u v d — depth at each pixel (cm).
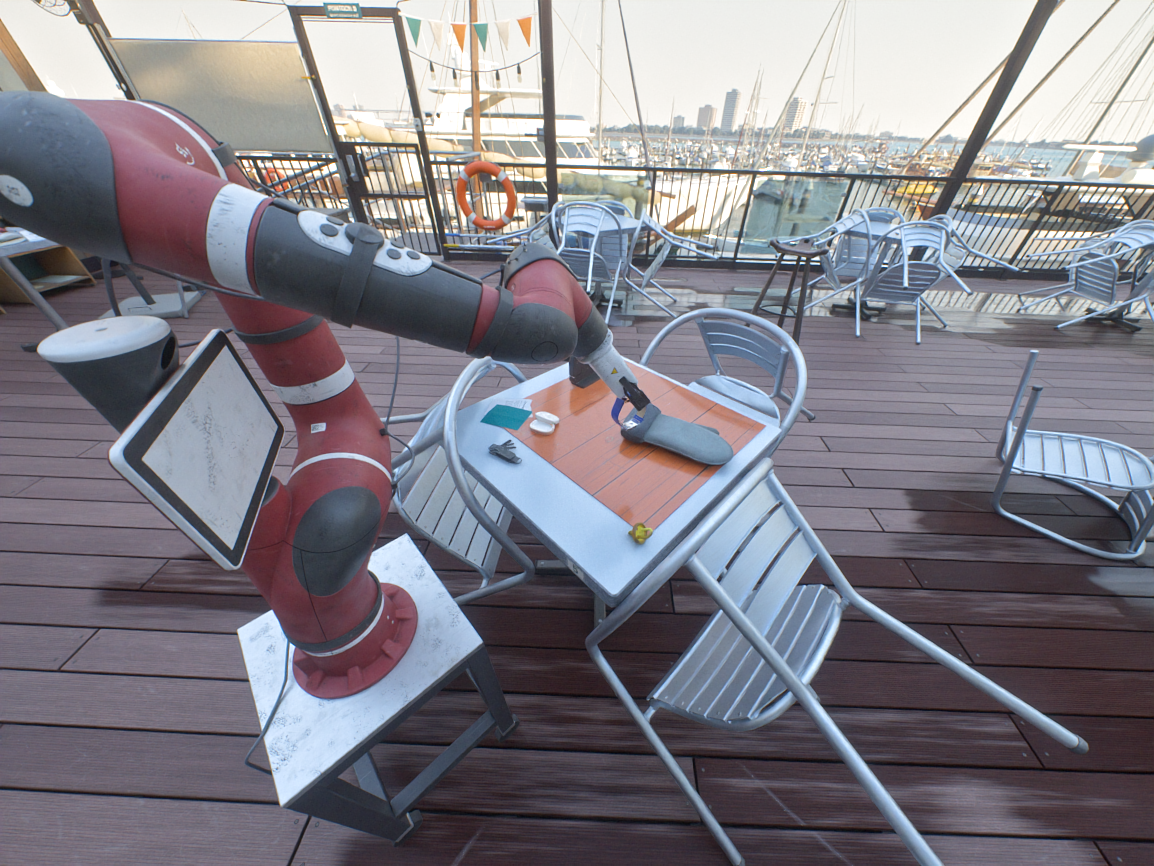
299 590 50.2
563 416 107.6
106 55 373.6
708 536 65.0
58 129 26.4
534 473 90.0
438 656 69.6
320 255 33.0
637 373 127.5
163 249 30.0
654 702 94.2
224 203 30.4
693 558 64.6
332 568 50.0
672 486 87.4
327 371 56.4
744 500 74.6
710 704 79.7
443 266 38.7
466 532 117.7
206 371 41.5
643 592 65.0
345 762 59.8
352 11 350.8
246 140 416.1
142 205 28.3
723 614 108.4
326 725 61.2
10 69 244.8
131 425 31.1
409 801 83.6
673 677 101.8
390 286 35.6
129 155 28.2
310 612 52.6
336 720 61.7
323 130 410.1
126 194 27.9
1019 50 356.5
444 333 39.7
